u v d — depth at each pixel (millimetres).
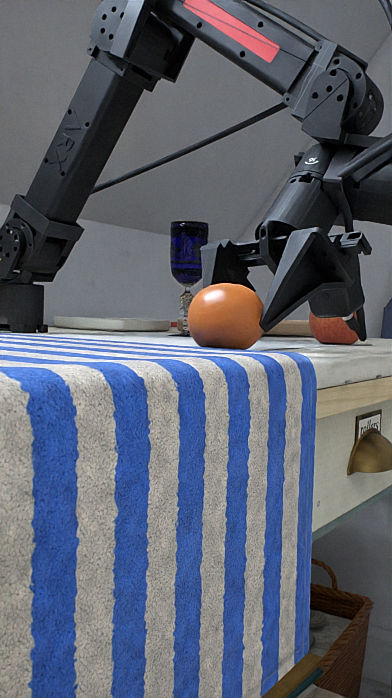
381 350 676
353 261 535
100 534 291
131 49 686
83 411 281
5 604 250
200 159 1515
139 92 739
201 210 1667
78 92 729
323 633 1548
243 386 392
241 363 402
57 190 748
